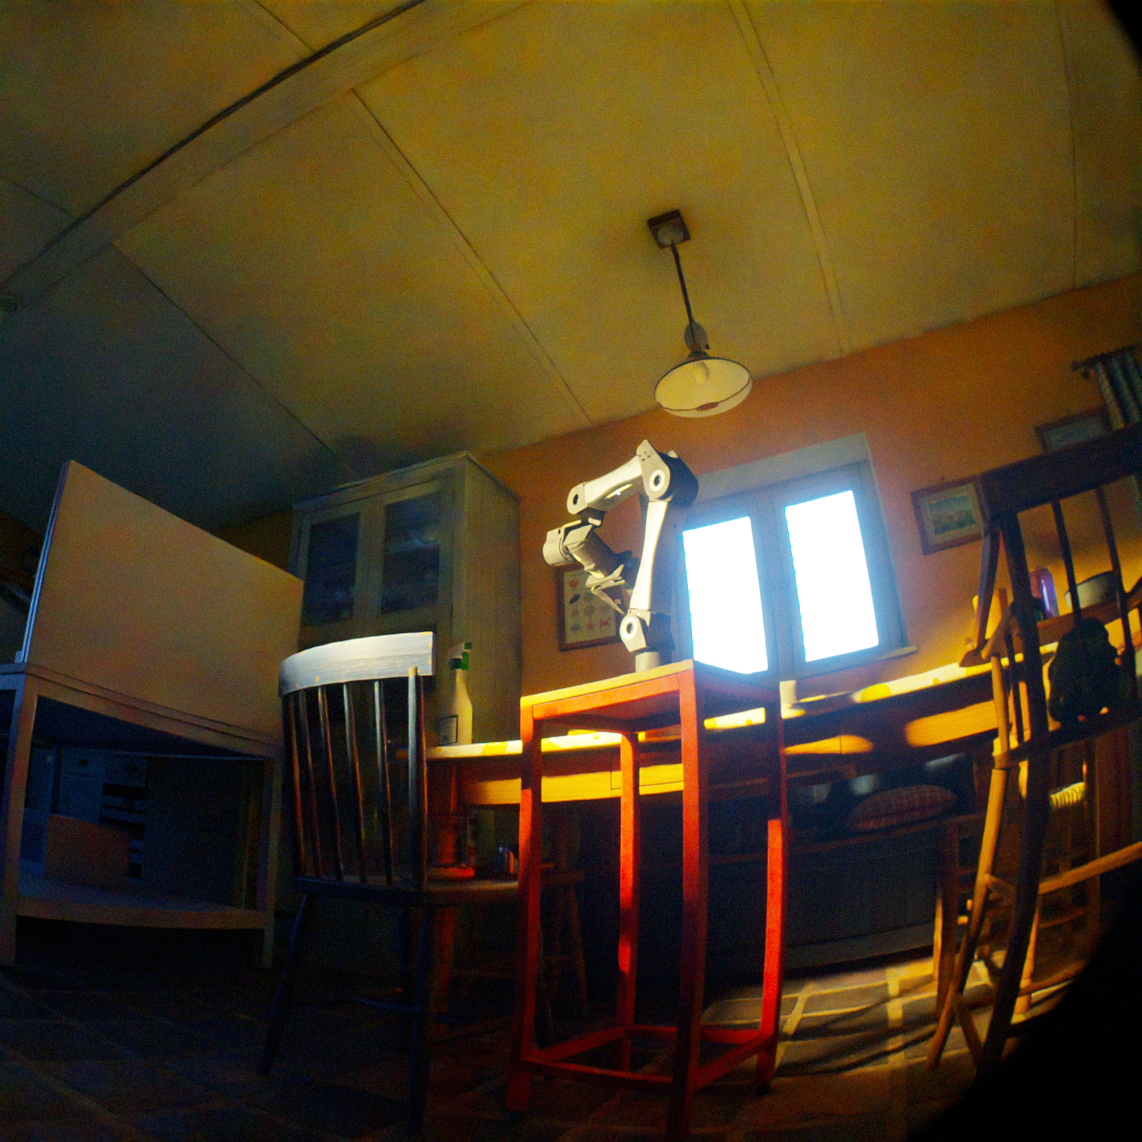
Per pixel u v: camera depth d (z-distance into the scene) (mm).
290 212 2632
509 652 3007
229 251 2809
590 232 2537
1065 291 2180
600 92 2091
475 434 3522
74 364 3458
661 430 3160
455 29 1967
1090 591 830
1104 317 2035
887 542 2558
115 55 1969
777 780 1099
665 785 1414
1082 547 1869
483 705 2733
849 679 2280
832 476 2858
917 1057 746
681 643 2966
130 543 2234
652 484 1326
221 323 3135
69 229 2724
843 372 2752
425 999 986
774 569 2859
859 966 1593
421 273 2799
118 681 2060
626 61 1986
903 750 1153
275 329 3130
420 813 1132
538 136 2260
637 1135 752
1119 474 613
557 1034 1449
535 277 2740
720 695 1076
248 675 2521
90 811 3394
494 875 1688
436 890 1096
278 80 2156
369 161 2422
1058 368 2136
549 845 2650
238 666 2493
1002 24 1464
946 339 2506
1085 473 647
